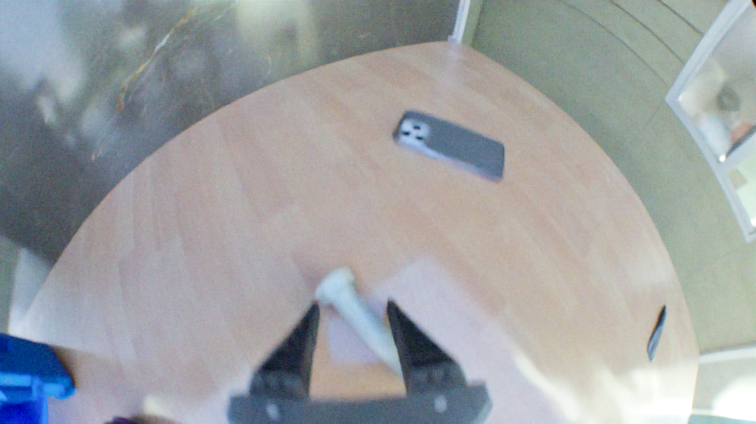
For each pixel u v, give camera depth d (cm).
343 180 26.9
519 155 30.6
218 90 31.3
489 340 18.8
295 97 35.0
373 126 31.5
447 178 27.6
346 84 37.0
